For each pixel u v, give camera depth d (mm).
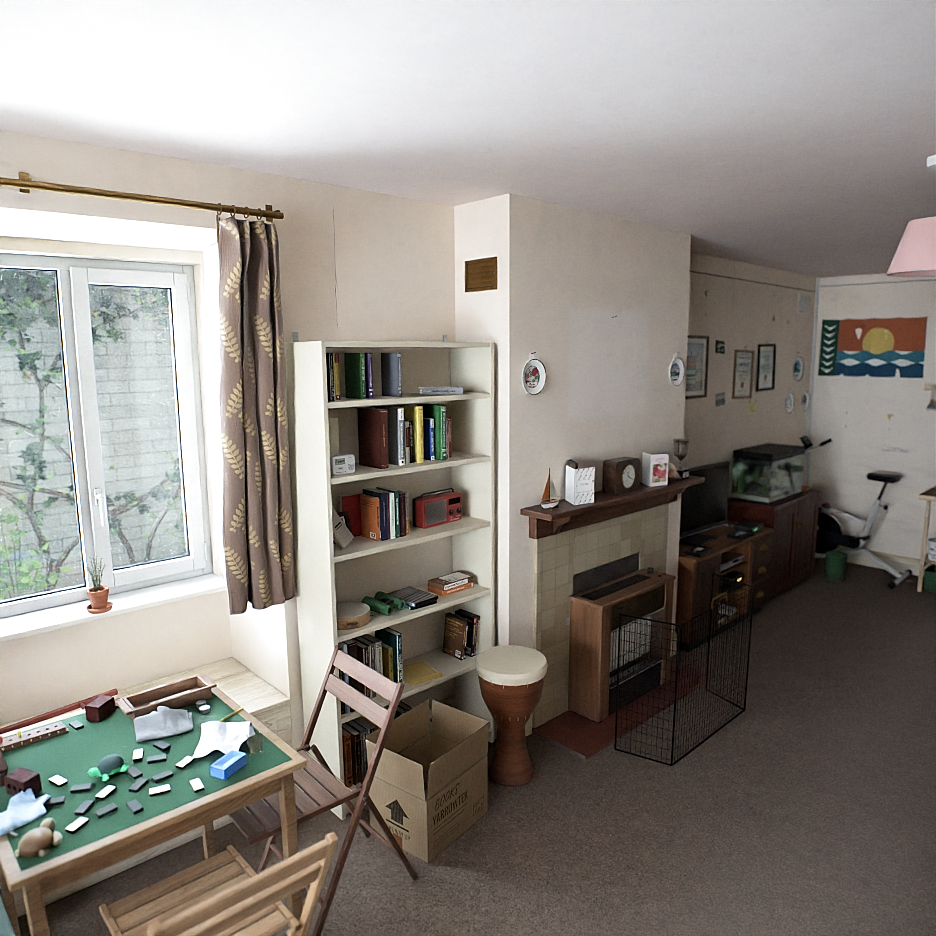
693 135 2147
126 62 1557
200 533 3168
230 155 2324
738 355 5218
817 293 6096
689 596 4268
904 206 3124
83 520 2840
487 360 3072
